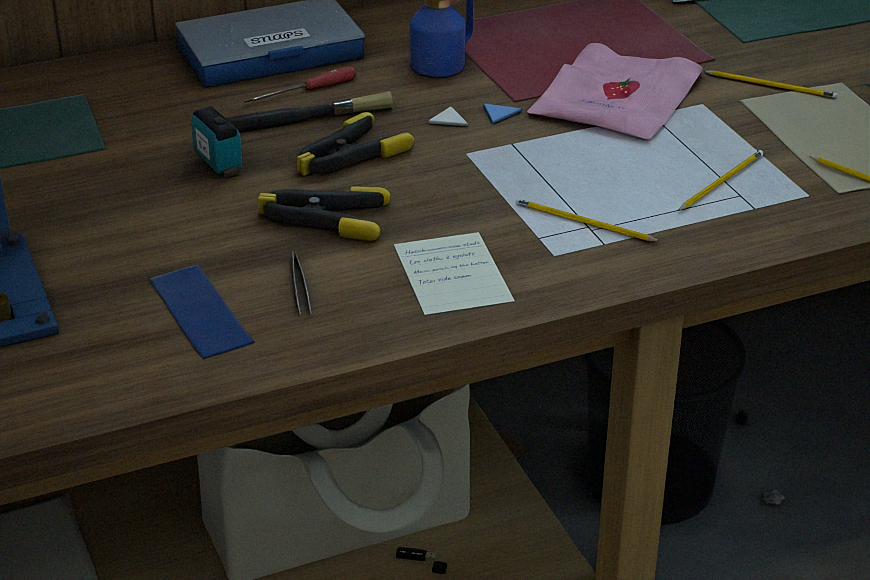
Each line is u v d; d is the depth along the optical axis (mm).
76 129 2132
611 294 1822
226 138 2003
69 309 1796
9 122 2147
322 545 2262
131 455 1650
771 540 2639
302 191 1960
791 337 3100
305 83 2223
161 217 1955
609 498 2114
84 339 1750
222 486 2145
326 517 2225
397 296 1818
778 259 1881
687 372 2743
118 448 1638
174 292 1821
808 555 2611
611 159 2070
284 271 1859
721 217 1957
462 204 1980
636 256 1886
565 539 2325
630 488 2061
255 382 1688
